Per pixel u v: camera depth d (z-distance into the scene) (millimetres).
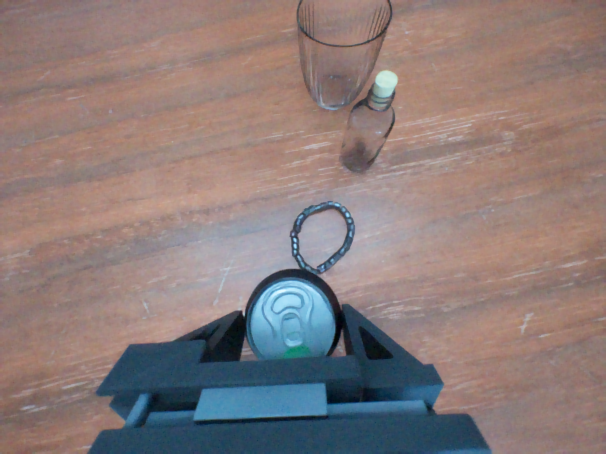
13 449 193
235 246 228
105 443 57
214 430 58
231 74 287
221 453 54
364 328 110
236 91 280
